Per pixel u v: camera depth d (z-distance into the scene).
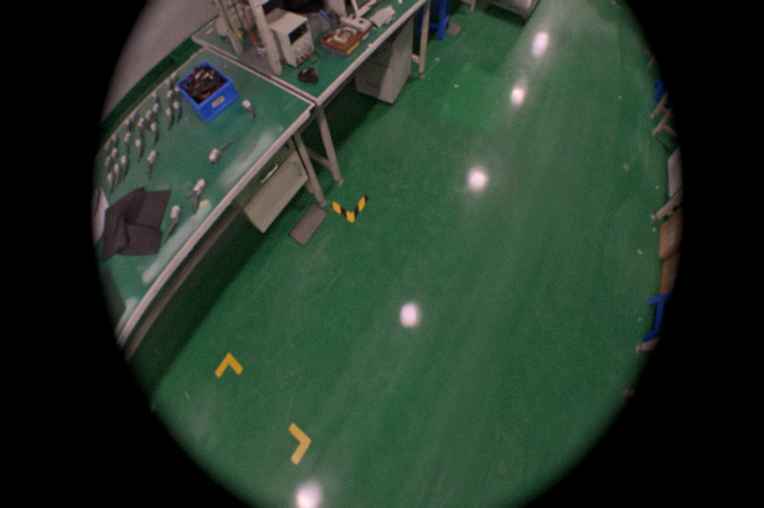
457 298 1.699
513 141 2.288
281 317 1.668
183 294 1.733
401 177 2.141
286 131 1.309
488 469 1.262
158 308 1.522
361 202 2.042
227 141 1.294
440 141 2.304
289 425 1.387
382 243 1.885
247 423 1.384
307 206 2.038
